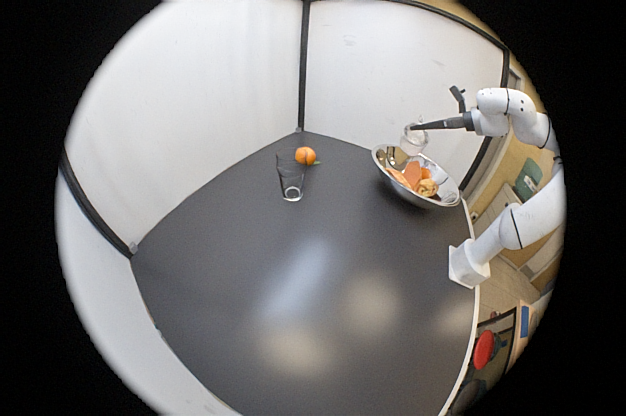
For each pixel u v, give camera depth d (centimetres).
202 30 17.2
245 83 46.1
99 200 15.1
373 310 27.7
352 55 49.5
